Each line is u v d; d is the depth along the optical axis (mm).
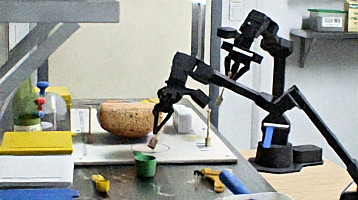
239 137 3982
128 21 3759
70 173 1298
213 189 1607
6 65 1664
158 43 3808
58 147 1492
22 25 3127
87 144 1959
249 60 1984
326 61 3978
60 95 2504
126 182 1647
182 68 1818
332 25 3715
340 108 4048
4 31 2238
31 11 912
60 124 2267
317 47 3953
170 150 1914
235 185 1324
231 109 3942
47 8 914
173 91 1755
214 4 3806
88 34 3738
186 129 2108
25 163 1352
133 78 3823
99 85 3801
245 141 3992
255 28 1975
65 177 1271
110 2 927
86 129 2149
